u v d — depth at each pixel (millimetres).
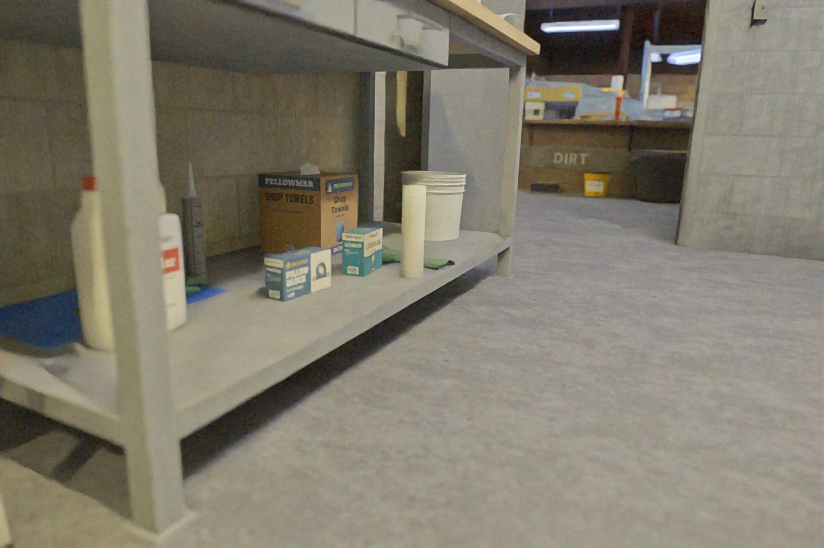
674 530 809
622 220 4038
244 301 1282
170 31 982
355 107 2417
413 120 2942
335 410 1144
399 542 774
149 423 725
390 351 1465
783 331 1702
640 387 1287
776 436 1079
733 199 2923
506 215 2217
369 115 2391
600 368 1391
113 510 817
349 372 1329
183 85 1582
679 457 1001
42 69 1225
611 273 2402
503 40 1826
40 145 1245
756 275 2448
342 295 1352
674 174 5188
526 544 776
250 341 1038
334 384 1263
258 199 1935
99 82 629
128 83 634
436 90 2527
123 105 632
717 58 2823
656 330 1684
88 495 849
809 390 1288
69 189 1321
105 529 777
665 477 940
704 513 847
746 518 836
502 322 1721
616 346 1543
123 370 717
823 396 1258
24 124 1207
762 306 1966
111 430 757
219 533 780
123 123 635
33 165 1237
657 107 15612
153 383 723
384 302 1305
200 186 1691
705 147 2930
